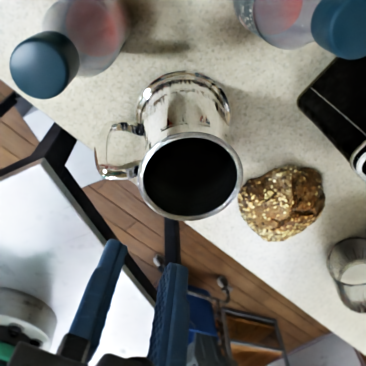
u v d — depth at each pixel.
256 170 0.384
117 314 0.488
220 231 0.441
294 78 0.320
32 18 0.273
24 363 0.087
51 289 0.446
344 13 0.127
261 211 0.383
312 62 0.310
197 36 0.292
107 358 0.083
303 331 2.398
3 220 0.365
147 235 1.682
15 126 1.282
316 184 0.377
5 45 0.284
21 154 1.361
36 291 0.448
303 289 0.535
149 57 0.301
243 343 1.935
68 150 0.393
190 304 1.642
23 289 0.444
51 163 0.345
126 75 0.310
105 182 1.471
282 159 0.377
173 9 0.277
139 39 0.291
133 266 0.470
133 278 0.451
